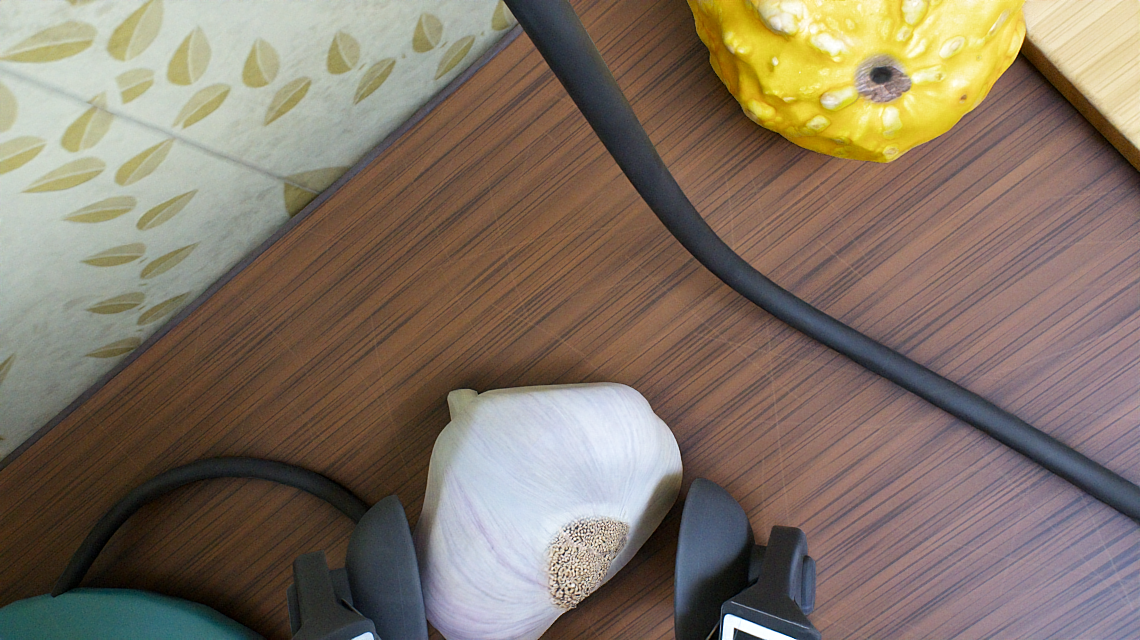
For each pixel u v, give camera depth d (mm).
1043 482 230
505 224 269
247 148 277
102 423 295
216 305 289
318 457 277
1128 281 230
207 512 284
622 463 211
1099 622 225
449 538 210
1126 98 222
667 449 229
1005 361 234
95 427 296
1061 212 234
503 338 266
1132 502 219
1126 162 232
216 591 281
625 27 265
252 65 248
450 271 272
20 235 249
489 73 274
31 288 271
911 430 238
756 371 248
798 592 201
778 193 251
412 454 270
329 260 281
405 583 202
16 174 230
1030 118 238
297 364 281
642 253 258
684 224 195
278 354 283
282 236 287
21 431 337
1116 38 224
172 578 285
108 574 290
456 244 272
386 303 276
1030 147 237
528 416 210
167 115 245
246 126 268
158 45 223
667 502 229
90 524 293
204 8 222
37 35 200
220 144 268
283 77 260
